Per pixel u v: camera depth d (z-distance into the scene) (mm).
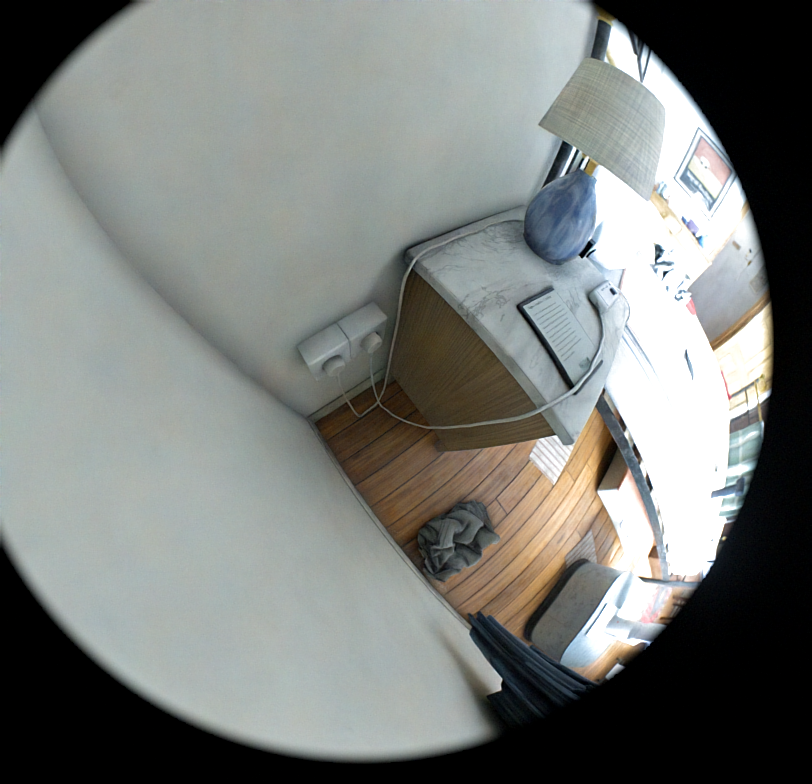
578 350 261
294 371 456
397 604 213
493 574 548
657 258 550
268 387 441
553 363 263
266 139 129
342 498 460
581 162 386
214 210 151
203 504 95
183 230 145
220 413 190
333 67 99
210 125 95
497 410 365
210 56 51
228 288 221
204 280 194
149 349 123
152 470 74
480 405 408
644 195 121
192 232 152
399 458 788
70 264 56
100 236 88
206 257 178
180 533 65
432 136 199
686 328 409
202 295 205
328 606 111
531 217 324
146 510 56
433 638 174
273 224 198
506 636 145
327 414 864
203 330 238
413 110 161
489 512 675
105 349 77
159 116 66
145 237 124
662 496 265
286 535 153
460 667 113
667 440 282
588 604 229
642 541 302
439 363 473
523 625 379
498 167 299
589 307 310
